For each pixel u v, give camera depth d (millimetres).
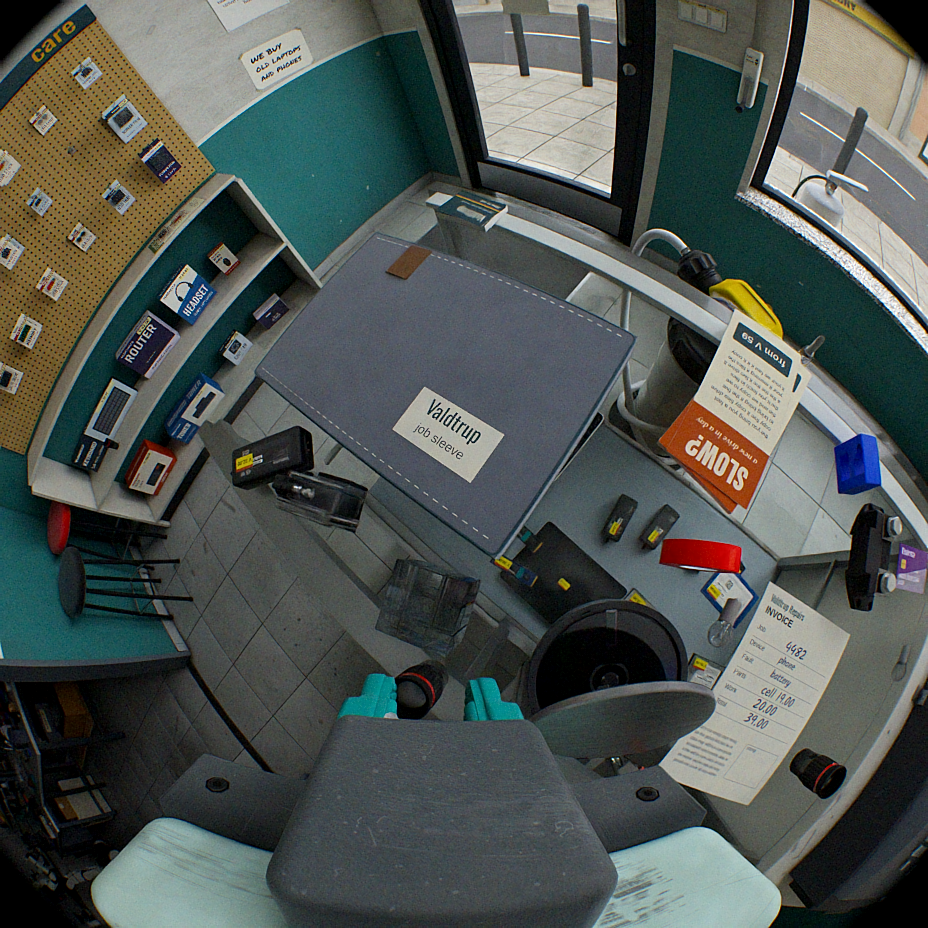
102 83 314
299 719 1196
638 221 1301
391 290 390
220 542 1490
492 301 358
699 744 231
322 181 1415
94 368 1049
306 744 1159
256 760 1160
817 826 132
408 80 1204
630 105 826
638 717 181
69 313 812
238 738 1204
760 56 315
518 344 339
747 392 305
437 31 850
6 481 786
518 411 320
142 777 1199
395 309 381
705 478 295
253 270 1261
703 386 317
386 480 329
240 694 1269
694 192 974
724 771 212
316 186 1413
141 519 1400
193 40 450
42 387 834
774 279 1002
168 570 1522
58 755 1048
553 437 308
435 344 357
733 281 585
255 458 373
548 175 1422
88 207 639
